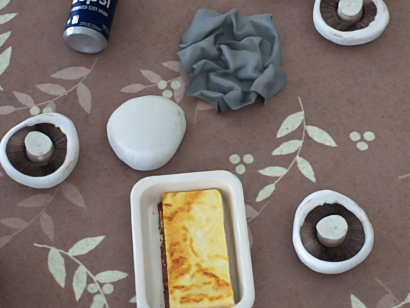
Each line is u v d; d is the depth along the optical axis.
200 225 1.263
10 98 1.380
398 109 1.361
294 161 1.328
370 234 1.237
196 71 1.359
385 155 1.328
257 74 1.368
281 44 1.417
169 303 1.217
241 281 1.221
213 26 1.392
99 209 1.298
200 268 1.234
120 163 1.330
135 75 1.395
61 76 1.396
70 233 1.282
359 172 1.318
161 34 1.428
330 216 1.239
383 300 1.230
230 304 1.206
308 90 1.380
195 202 1.278
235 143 1.342
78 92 1.383
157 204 1.297
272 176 1.318
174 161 1.330
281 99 1.374
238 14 1.443
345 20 1.399
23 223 1.290
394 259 1.255
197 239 1.253
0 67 1.404
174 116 1.317
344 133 1.347
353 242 1.238
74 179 1.319
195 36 1.392
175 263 1.238
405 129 1.345
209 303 1.208
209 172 1.279
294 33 1.426
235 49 1.401
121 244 1.274
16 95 1.382
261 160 1.329
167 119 1.311
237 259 1.243
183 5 1.452
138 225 1.245
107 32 1.383
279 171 1.321
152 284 1.243
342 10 1.389
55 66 1.404
